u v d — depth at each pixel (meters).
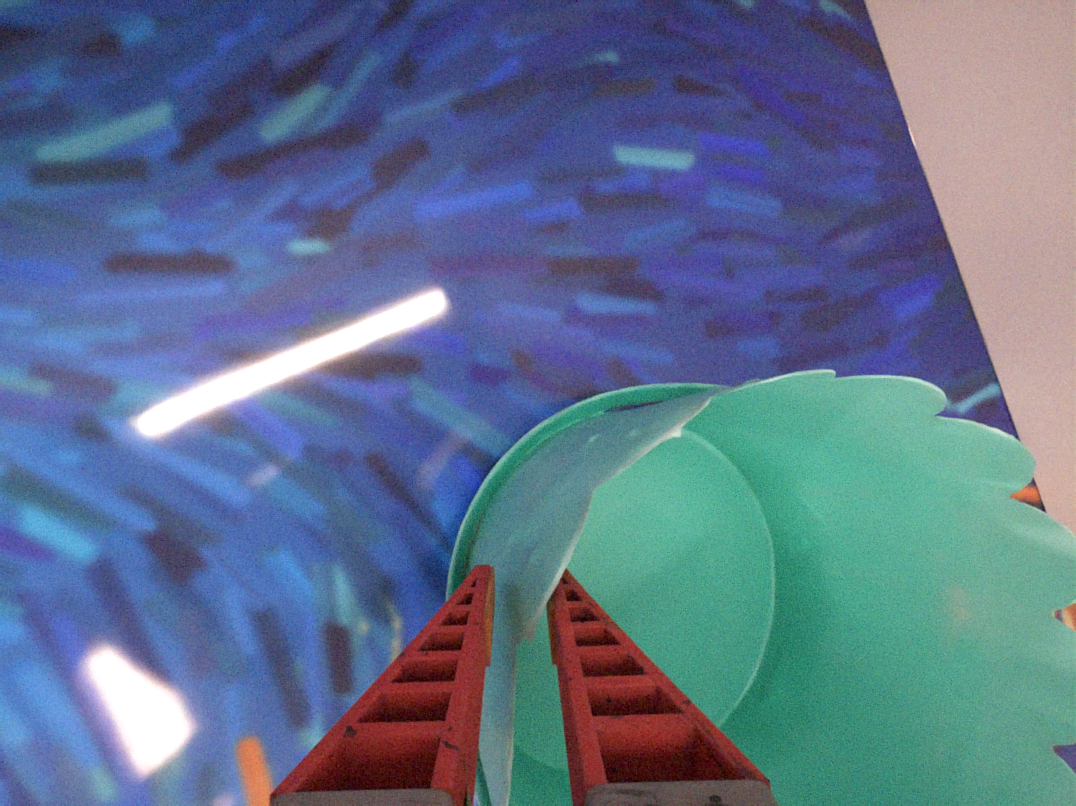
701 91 0.288
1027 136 0.282
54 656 0.202
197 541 0.216
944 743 0.204
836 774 0.225
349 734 0.078
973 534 0.198
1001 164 0.296
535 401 0.257
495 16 0.258
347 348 0.235
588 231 0.267
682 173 0.283
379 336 0.238
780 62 0.303
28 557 0.201
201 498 0.217
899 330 0.320
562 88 0.266
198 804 0.213
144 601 0.210
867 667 0.237
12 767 0.198
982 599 0.201
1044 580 0.184
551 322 0.260
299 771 0.070
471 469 0.247
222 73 0.225
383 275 0.240
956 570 0.207
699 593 0.272
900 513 0.219
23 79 0.206
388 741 0.078
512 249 0.256
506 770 0.119
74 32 0.211
